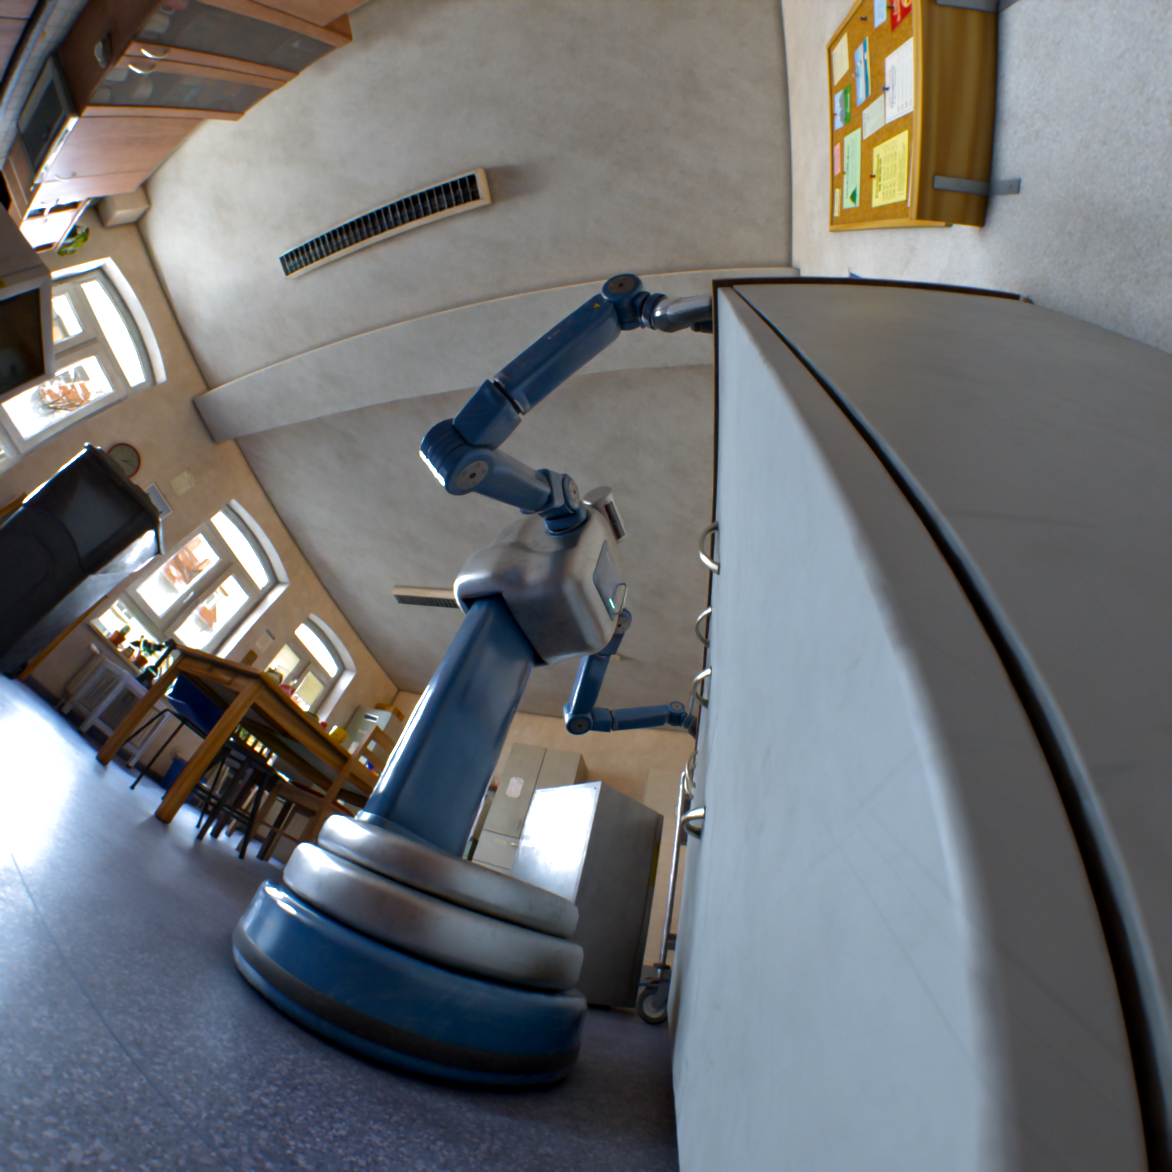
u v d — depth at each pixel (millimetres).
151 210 1886
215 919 504
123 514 1584
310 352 2340
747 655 230
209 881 731
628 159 1543
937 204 429
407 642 4791
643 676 4121
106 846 466
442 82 1386
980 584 58
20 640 1138
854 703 69
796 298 338
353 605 4566
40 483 1717
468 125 1526
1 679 1008
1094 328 245
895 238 710
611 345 1997
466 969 413
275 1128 134
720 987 160
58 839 341
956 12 240
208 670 1670
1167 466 70
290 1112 157
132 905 339
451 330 2103
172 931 351
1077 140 212
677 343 1917
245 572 3666
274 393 2606
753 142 1374
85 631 2055
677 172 1540
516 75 1342
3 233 475
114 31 490
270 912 410
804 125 1115
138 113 869
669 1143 257
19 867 210
